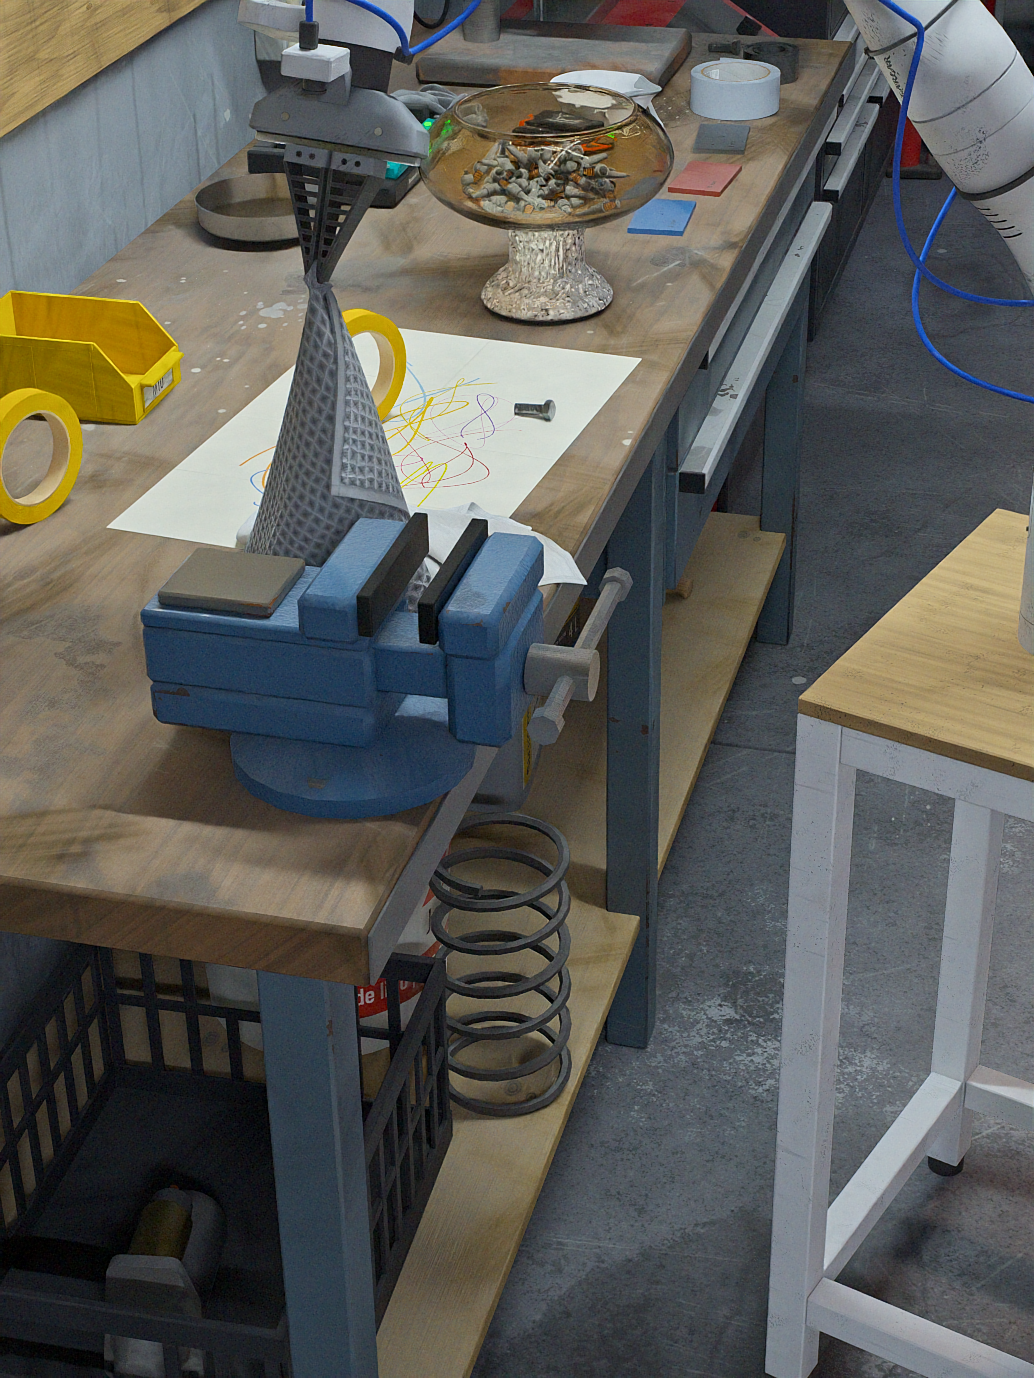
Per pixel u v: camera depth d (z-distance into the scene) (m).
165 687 1.600
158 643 1.579
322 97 1.628
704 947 2.941
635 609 2.481
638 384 2.189
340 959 1.469
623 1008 2.747
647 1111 2.675
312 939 1.467
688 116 2.914
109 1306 1.859
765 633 3.597
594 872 2.752
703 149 2.782
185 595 1.568
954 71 1.729
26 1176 2.315
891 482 4.095
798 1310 2.241
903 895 3.031
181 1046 2.486
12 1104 2.409
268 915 1.471
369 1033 2.308
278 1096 1.582
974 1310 2.402
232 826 1.558
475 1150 2.339
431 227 2.574
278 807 1.575
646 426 2.112
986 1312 2.399
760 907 3.013
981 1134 2.633
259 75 2.875
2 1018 2.484
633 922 2.666
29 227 2.330
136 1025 2.518
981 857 2.358
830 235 4.374
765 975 2.890
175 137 2.651
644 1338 2.375
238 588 1.574
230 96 2.794
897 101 5.216
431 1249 2.220
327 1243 1.638
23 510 1.938
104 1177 2.304
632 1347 2.365
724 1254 2.476
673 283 2.415
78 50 2.340
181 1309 2.031
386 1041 2.476
